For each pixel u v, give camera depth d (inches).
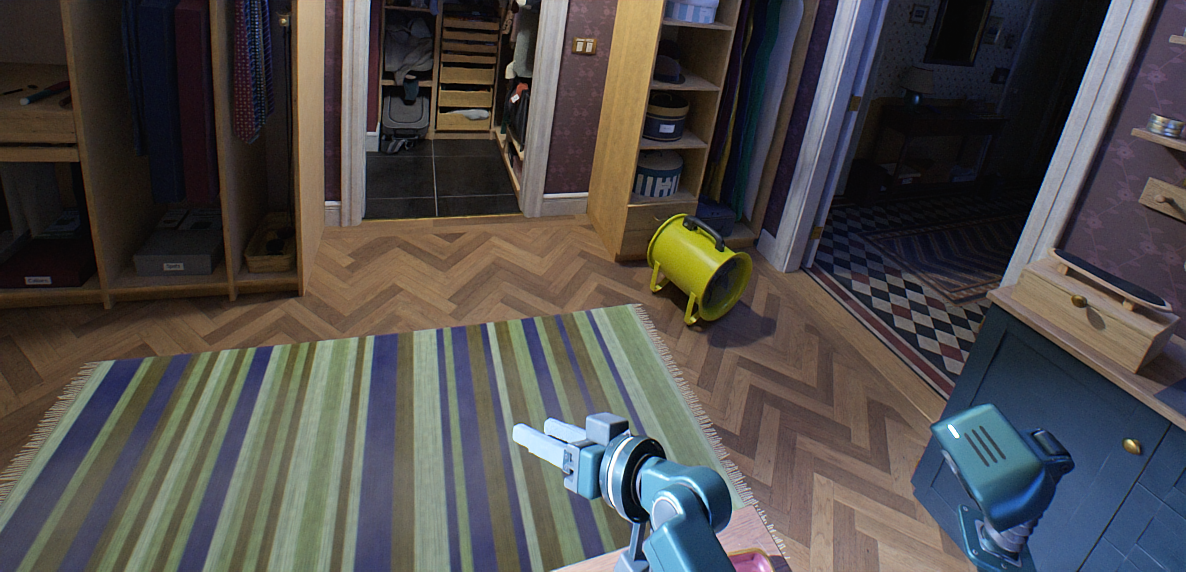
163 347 69.44
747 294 103.10
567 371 77.66
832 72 101.53
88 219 74.89
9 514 46.61
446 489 57.50
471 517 54.90
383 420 64.80
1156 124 51.50
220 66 71.13
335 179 103.28
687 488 15.21
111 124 73.32
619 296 97.40
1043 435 16.49
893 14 143.59
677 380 78.91
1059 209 62.66
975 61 165.12
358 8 94.96
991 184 167.24
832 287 108.99
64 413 57.62
